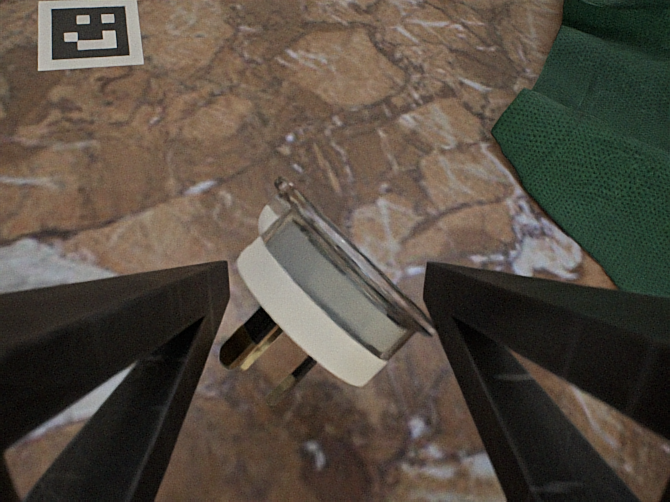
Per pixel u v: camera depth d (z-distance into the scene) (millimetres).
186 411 92
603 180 196
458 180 200
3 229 161
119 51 201
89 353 57
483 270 98
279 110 201
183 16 216
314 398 154
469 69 229
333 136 199
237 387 151
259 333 99
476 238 189
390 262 179
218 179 182
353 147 199
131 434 78
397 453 150
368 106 209
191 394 94
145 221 171
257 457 144
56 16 204
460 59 231
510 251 189
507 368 91
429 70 225
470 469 152
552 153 195
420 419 156
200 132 190
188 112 193
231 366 100
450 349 103
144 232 169
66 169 174
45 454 136
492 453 84
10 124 179
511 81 230
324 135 199
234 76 205
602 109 227
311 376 156
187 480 138
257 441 146
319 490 143
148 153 183
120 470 73
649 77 225
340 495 143
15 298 63
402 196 192
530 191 200
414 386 160
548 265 189
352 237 181
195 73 203
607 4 247
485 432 87
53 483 71
